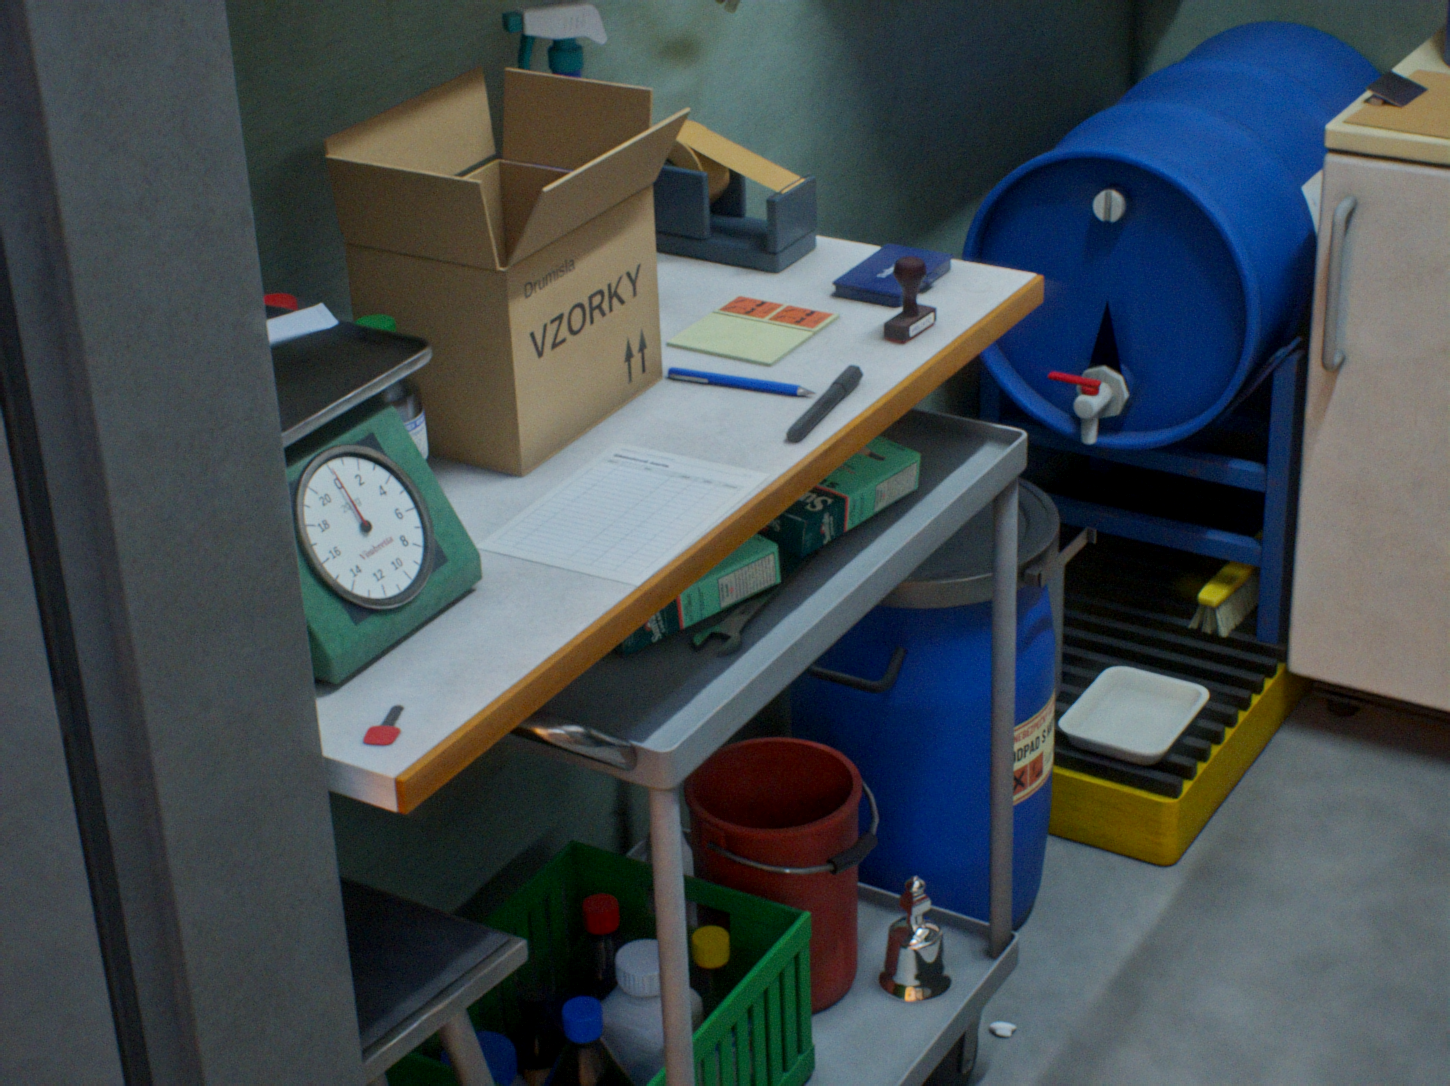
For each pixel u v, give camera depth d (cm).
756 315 237.3
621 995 239.5
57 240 137.2
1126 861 319.2
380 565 184.0
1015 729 290.0
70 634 146.8
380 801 171.5
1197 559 363.7
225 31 144.2
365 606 181.5
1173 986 296.7
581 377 214.2
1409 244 305.5
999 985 272.9
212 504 151.6
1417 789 331.1
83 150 136.7
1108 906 310.9
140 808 154.1
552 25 236.1
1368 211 306.4
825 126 301.8
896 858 294.6
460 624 188.0
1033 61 348.8
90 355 140.3
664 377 226.5
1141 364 326.0
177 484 148.6
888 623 282.4
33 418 140.3
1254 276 310.6
